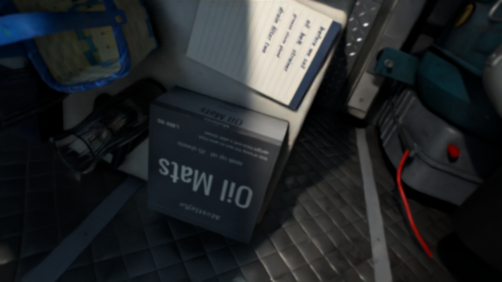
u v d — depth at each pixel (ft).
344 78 4.230
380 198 2.954
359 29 3.865
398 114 3.261
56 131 2.100
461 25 2.408
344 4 1.315
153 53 1.674
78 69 1.633
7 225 1.714
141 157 2.108
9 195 1.869
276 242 2.146
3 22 0.895
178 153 1.612
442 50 2.511
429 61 2.514
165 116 1.508
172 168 1.680
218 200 1.717
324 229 2.386
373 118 4.417
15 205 1.822
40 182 2.006
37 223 1.760
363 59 3.585
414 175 2.726
